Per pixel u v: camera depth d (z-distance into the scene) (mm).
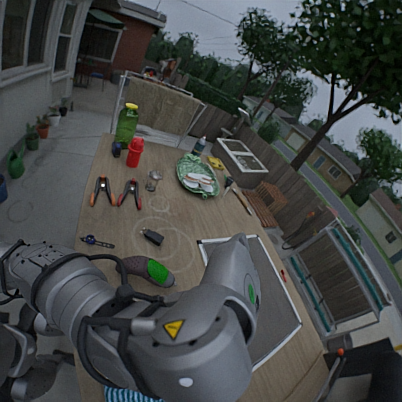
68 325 67
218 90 7505
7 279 93
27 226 889
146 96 860
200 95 7406
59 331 320
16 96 901
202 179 862
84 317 65
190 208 711
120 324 65
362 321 1743
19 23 866
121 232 478
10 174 945
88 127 2199
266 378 290
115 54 4275
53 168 1380
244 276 118
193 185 794
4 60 1159
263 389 260
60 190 1273
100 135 2196
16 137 1111
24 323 225
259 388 262
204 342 50
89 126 2231
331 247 1791
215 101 7876
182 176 839
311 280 1946
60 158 1518
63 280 88
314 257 1988
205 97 7560
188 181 803
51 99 1698
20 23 882
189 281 465
